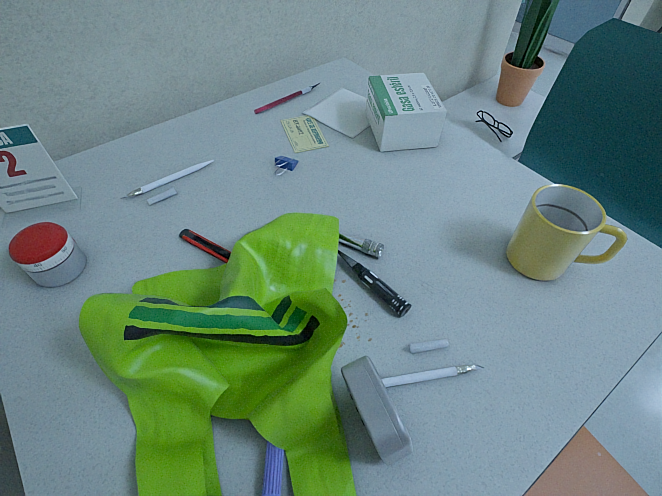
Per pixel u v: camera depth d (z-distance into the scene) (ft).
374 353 1.439
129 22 2.057
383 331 1.495
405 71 3.684
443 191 1.984
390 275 1.658
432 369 1.403
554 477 2.019
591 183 3.194
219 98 2.651
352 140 2.244
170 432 1.258
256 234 1.573
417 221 1.853
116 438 1.253
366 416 1.018
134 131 2.426
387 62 3.458
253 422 1.114
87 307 1.137
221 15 2.327
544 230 1.454
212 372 1.279
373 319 1.527
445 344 1.463
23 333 1.479
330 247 1.624
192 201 1.926
